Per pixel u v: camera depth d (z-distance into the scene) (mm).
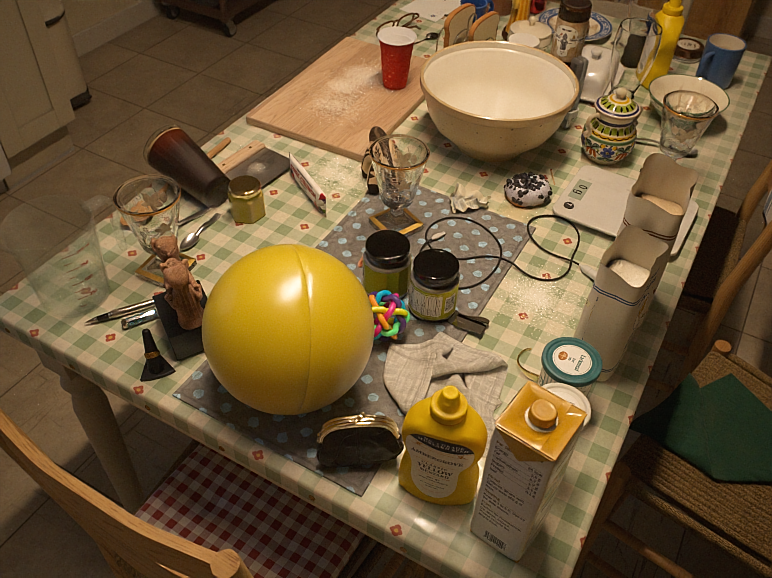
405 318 1024
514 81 1443
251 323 810
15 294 1094
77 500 758
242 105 2905
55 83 2400
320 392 847
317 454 875
